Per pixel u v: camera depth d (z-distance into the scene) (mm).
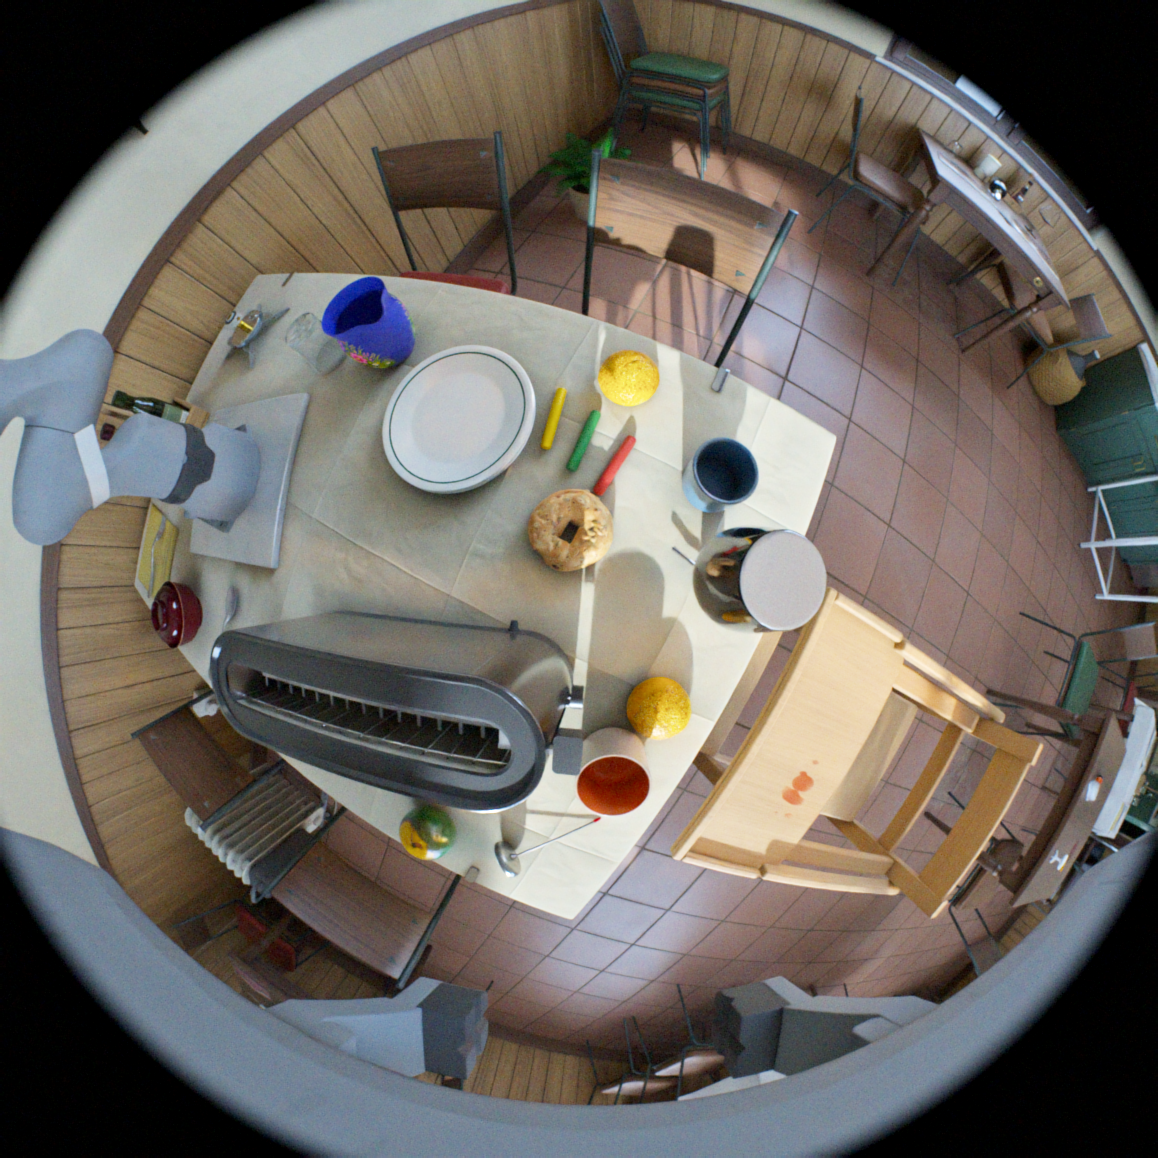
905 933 1071
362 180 526
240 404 467
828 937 1121
